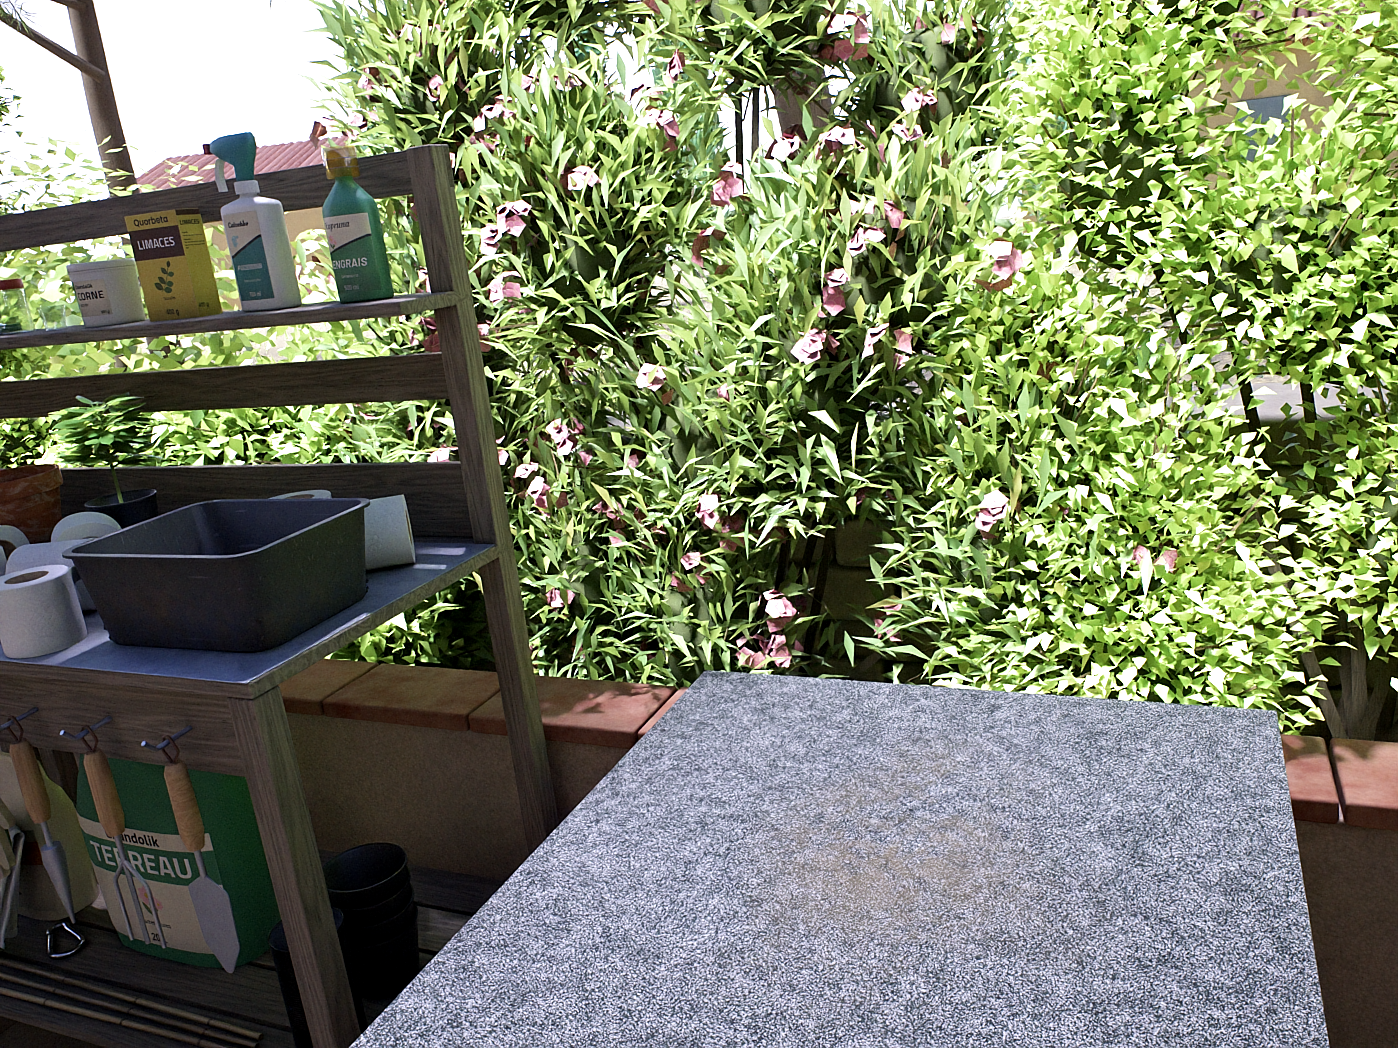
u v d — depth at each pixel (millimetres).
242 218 1580
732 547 2232
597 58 2151
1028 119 1922
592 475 2394
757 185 2090
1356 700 2066
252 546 1551
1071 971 941
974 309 1824
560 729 1821
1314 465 1957
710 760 1375
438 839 2037
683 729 1467
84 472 2033
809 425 2070
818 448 2059
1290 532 1836
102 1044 1648
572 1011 962
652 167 2201
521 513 2383
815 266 1949
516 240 2295
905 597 2168
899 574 2751
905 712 1442
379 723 2008
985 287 1790
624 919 1081
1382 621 1803
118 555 1318
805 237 1933
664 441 2271
